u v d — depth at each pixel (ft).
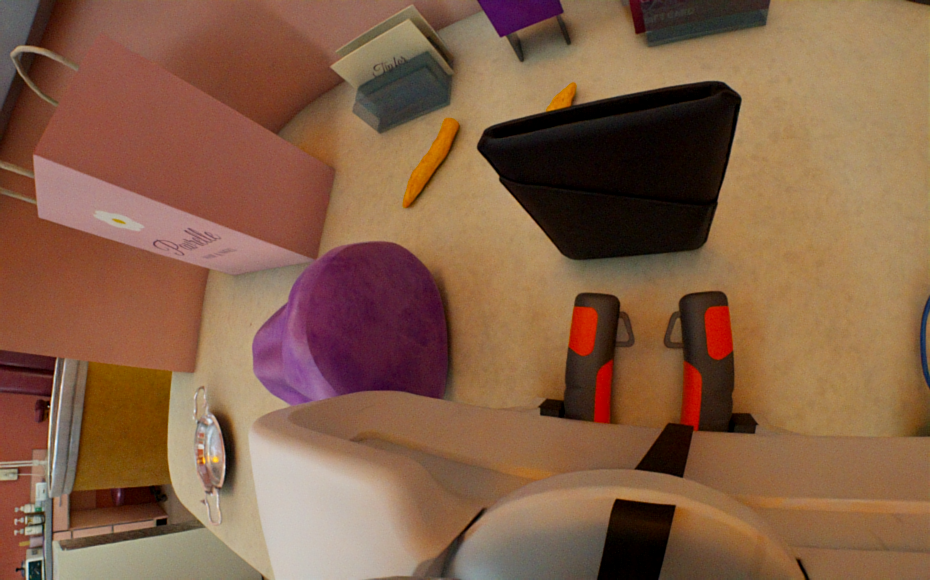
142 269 1.085
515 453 0.270
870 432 0.305
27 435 4.759
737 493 0.177
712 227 0.477
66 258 0.836
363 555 0.171
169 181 0.581
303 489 0.195
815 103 0.413
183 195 0.608
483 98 0.763
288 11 0.815
